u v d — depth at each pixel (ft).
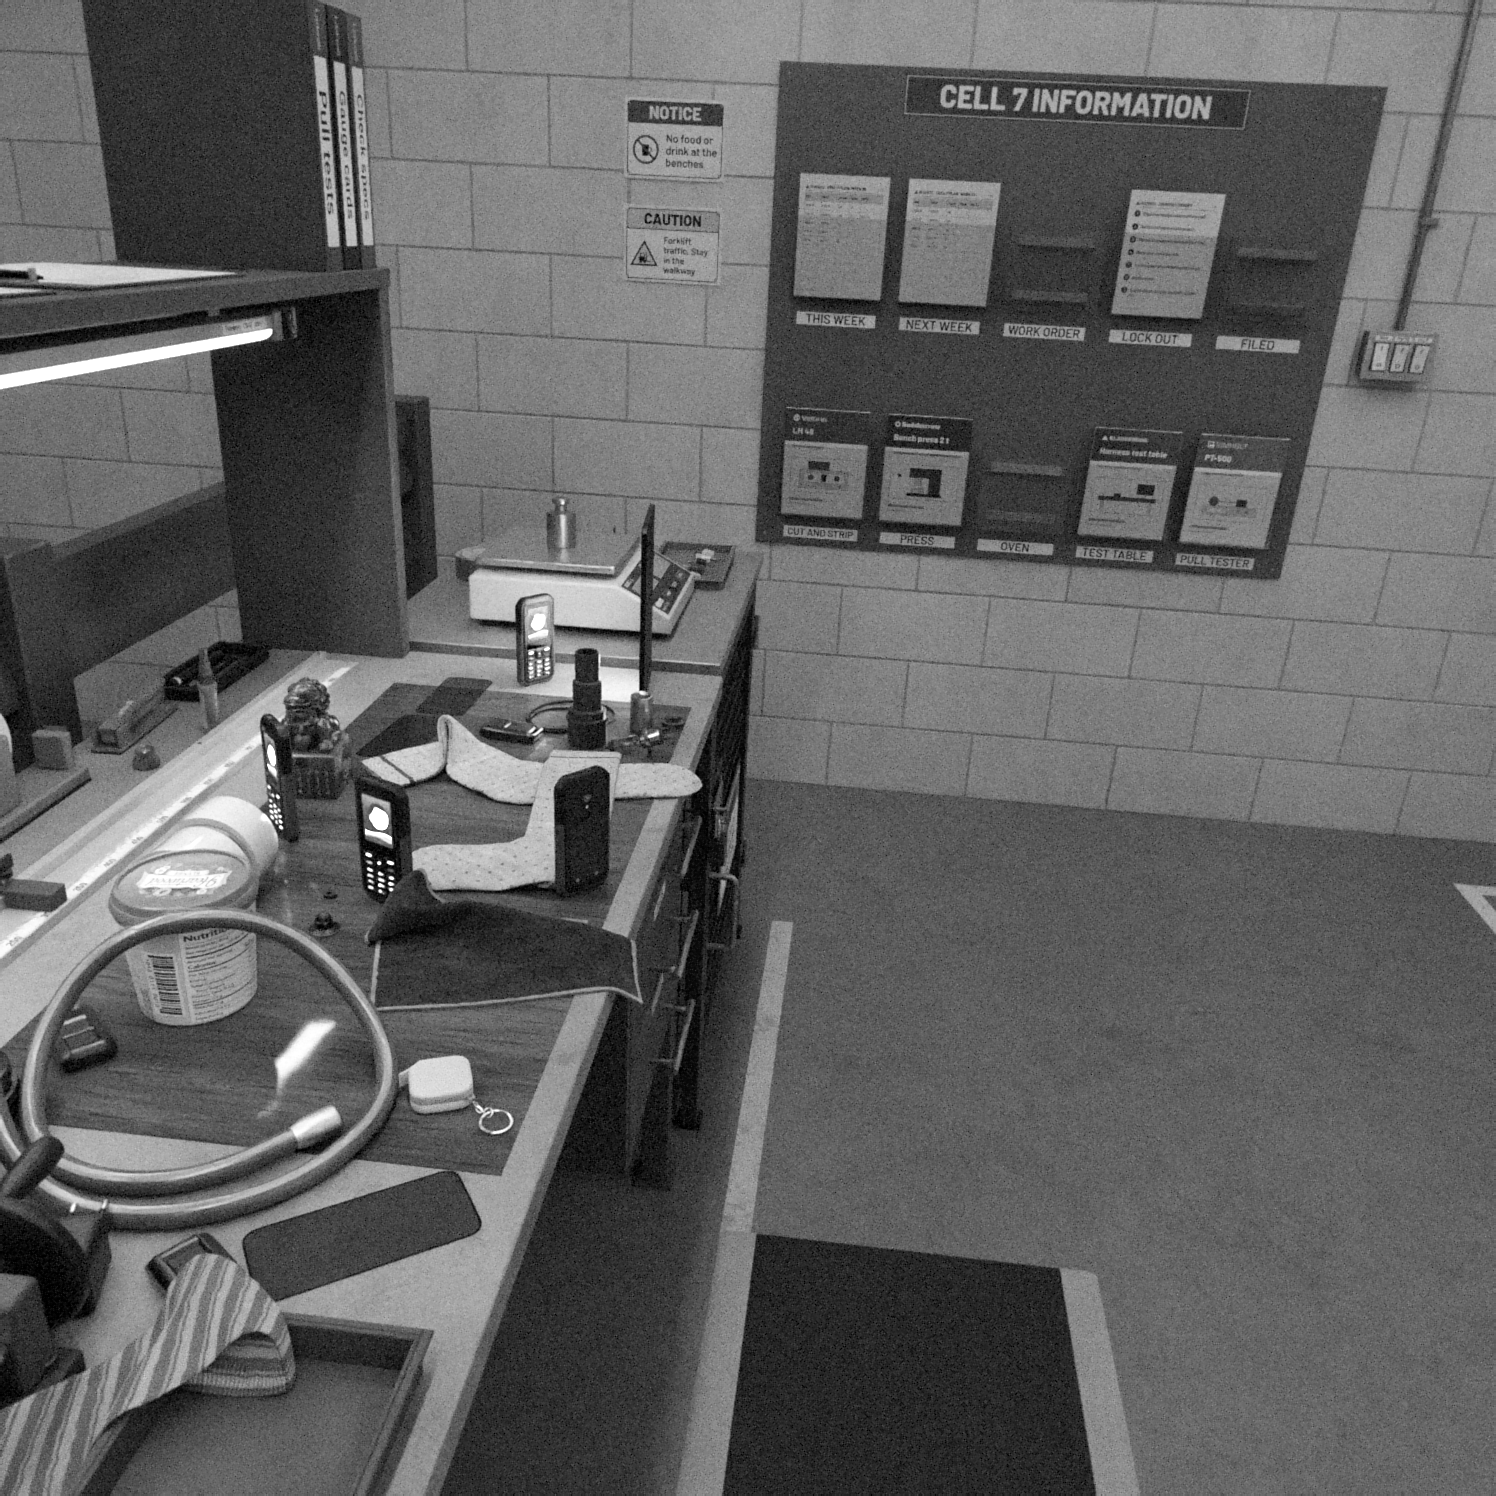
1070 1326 6.284
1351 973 9.523
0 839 4.299
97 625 6.406
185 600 7.186
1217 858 11.185
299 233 4.984
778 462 11.018
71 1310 2.409
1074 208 10.003
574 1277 6.459
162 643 12.361
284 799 4.318
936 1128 7.660
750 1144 7.444
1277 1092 8.146
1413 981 9.461
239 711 5.278
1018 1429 5.728
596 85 10.055
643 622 5.540
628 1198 6.993
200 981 3.362
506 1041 3.419
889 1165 7.339
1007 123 9.822
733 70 9.913
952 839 11.278
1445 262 9.912
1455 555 10.763
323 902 4.042
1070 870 10.840
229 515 6.023
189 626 12.260
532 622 5.842
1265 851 11.360
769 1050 8.292
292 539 6.037
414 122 10.300
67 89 10.481
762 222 10.318
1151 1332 6.313
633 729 5.490
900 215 10.154
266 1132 3.043
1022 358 10.477
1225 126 9.674
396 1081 3.181
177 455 11.604
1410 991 9.332
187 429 11.499
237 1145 2.998
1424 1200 7.285
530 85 10.105
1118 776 11.857
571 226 10.483
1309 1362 6.190
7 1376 2.259
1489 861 11.393
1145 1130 7.736
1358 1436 5.818
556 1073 3.308
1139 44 9.560
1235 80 9.553
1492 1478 5.652
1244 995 9.175
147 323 4.049
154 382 11.362
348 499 5.930
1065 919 10.063
